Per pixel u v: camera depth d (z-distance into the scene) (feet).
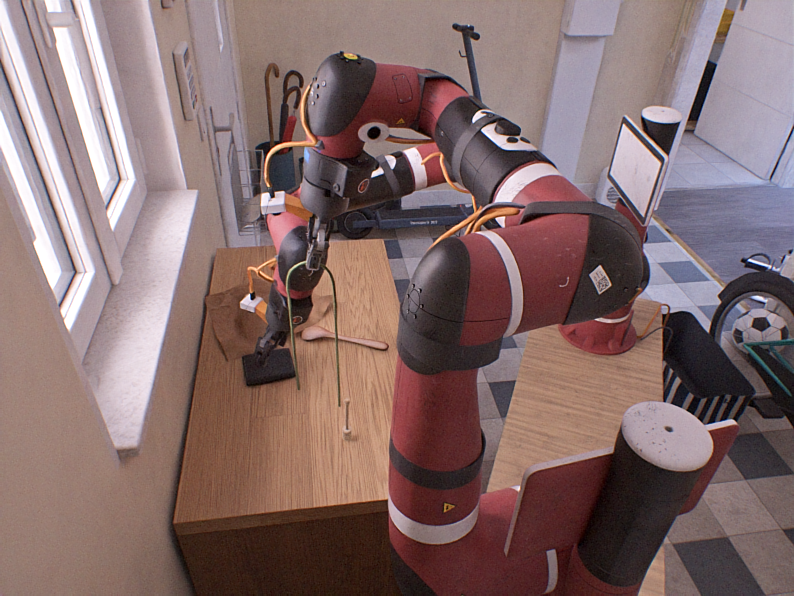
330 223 3.083
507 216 2.158
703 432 1.861
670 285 10.325
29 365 1.958
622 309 5.007
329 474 3.746
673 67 11.076
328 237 3.142
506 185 2.169
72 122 3.074
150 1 4.004
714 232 11.823
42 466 1.999
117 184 4.198
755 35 13.625
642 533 1.992
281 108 10.617
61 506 2.121
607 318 5.051
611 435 4.433
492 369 8.544
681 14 10.747
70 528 2.182
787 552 6.396
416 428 1.923
